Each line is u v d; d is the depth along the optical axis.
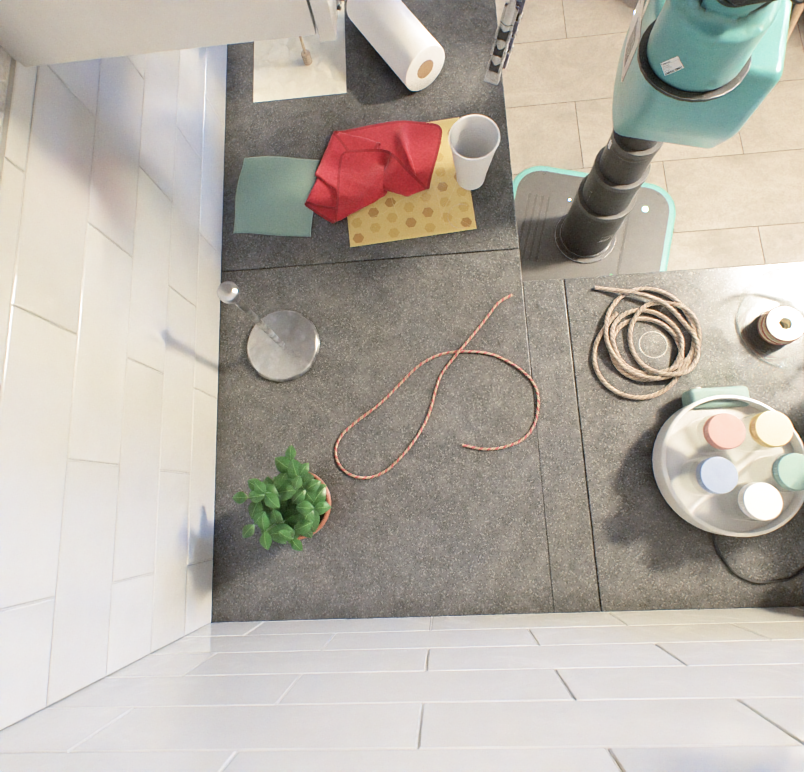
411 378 1.022
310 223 1.104
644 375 0.970
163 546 0.814
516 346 1.017
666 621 0.825
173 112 0.929
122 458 0.722
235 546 0.987
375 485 0.988
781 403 0.955
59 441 0.605
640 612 0.895
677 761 0.394
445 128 1.123
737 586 0.902
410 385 1.020
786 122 2.031
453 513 0.966
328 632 0.849
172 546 0.840
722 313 0.996
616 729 0.452
